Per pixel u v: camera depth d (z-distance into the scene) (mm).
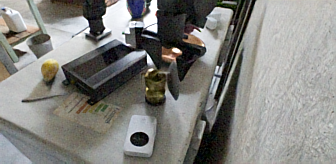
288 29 283
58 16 3047
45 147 404
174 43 390
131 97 503
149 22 866
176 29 354
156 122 431
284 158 174
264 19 527
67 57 643
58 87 529
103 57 545
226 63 1326
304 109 166
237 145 390
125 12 956
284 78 238
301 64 201
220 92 1565
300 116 169
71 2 3344
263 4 647
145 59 574
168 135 416
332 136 120
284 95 221
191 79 562
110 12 3191
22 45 2345
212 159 737
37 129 423
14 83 540
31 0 2020
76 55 653
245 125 375
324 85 147
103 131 421
